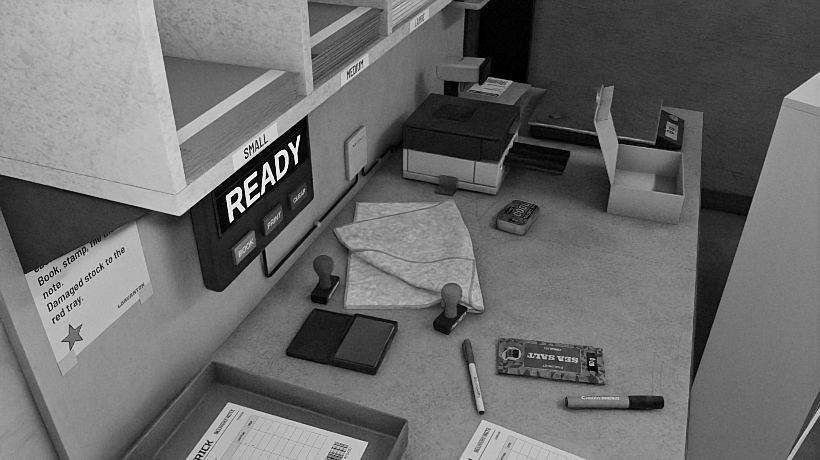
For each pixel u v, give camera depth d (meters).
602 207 1.411
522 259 1.255
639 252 1.275
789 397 1.603
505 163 1.439
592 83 3.060
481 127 1.413
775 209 1.458
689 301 1.153
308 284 1.190
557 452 0.888
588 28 2.943
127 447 0.886
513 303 1.149
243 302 1.098
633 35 2.890
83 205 0.584
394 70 1.515
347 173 1.375
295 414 0.939
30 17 0.455
